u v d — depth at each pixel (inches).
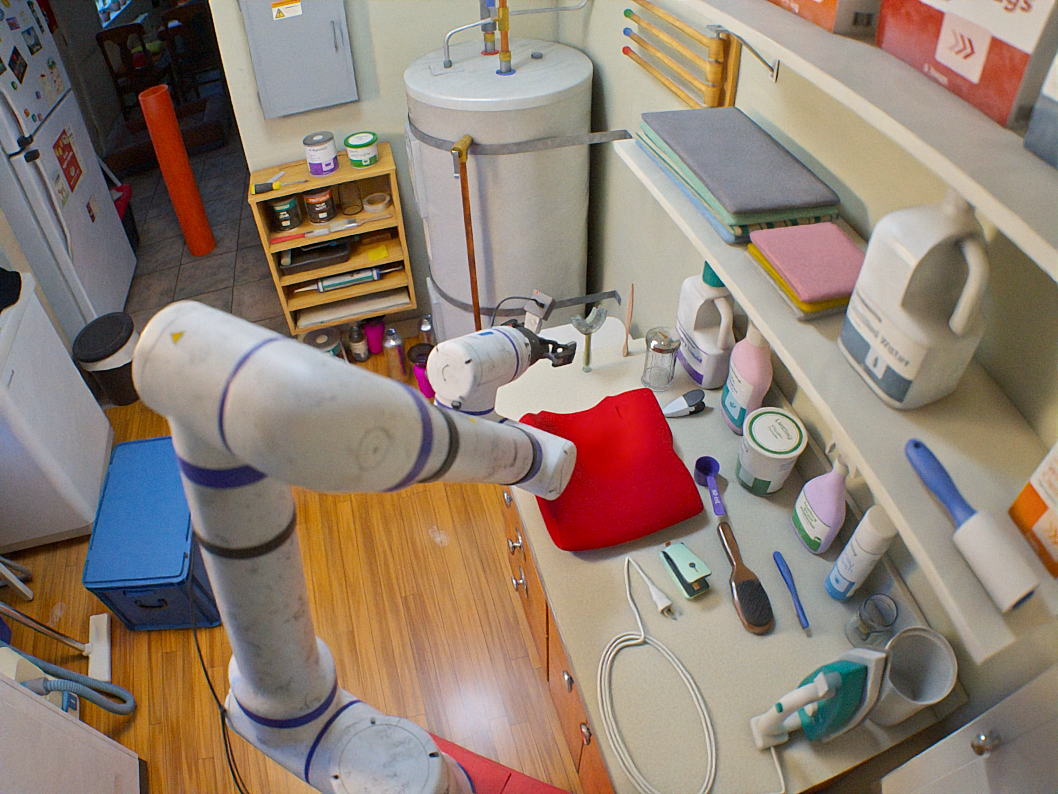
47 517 82.03
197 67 190.33
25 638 77.80
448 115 69.90
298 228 92.87
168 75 196.67
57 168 94.45
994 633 21.97
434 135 72.95
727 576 47.34
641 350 63.37
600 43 73.65
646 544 49.43
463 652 79.78
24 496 77.92
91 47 174.54
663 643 44.08
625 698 41.54
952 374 28.85
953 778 30.07
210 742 70.52
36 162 86.73
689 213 41.46
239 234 144.23
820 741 38.48
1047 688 23.38
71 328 106.23
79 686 63.23
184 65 188.24
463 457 30.51
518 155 72.65
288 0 70.38
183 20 175.70
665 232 70.50
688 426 57.01
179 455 24.66
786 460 48.02
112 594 73.67
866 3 27.36
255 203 84.04
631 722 40.40
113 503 79.51
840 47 26.84
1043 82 20.33
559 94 69.34
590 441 55.46
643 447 53.19
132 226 140.03
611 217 85.56
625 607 46.04
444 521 92.78
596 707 41.20
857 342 30.91
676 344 56.23
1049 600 22.59
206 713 73.07
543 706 74.96
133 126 182.08
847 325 31.53
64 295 101.29
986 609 22.72
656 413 55.08
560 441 42.94
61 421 81.96
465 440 30.51
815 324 34.22
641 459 52.44
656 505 49.27
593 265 97.73
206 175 166.38
